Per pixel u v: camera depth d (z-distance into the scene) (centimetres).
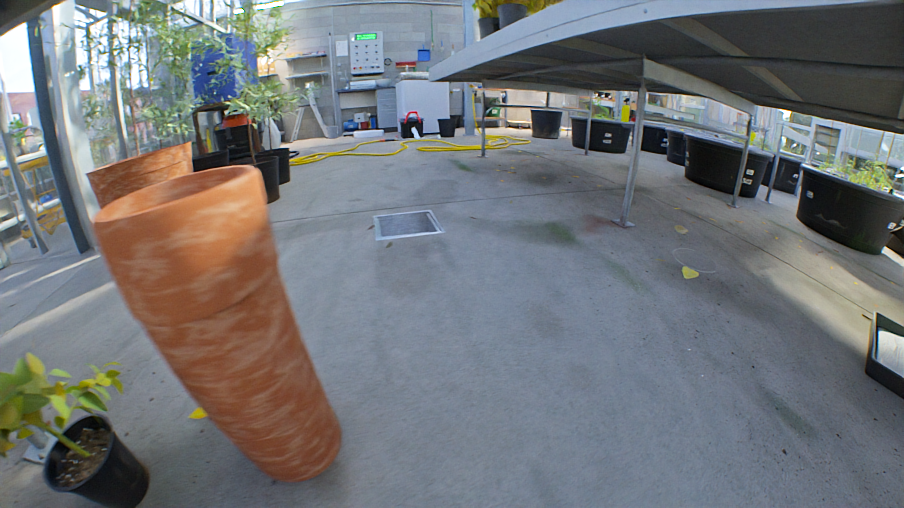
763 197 154.7
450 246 96.0
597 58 126.2
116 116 105.0
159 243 14.5
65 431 16.7
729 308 55.2
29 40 43.6
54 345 39.2
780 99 76.8
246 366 21.3
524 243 96.4
